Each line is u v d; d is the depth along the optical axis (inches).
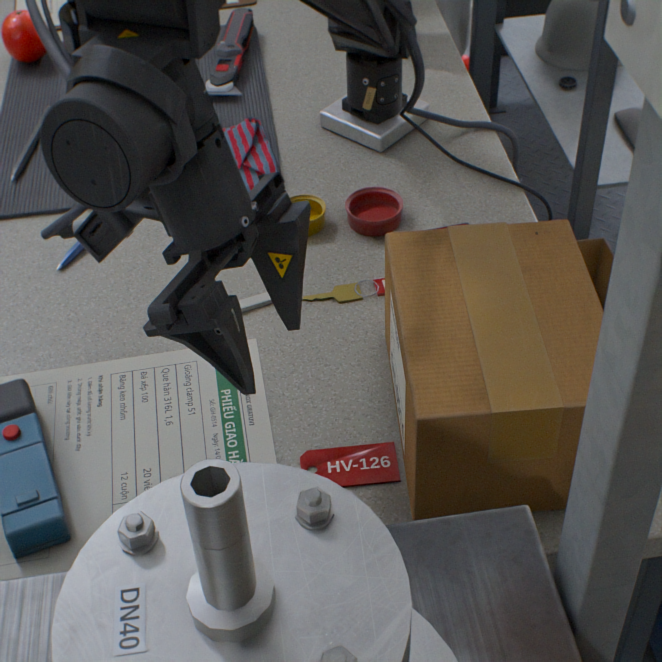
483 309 27.63
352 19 33.56
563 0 88.16
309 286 35.03
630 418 16.54
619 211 89.33
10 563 27.11
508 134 41.74
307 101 44.03
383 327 33.40
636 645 43.25
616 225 87.88
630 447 17.05
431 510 27.32
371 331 33.28
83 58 20.73
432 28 48.56
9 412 29.47
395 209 37.83
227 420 30.59
